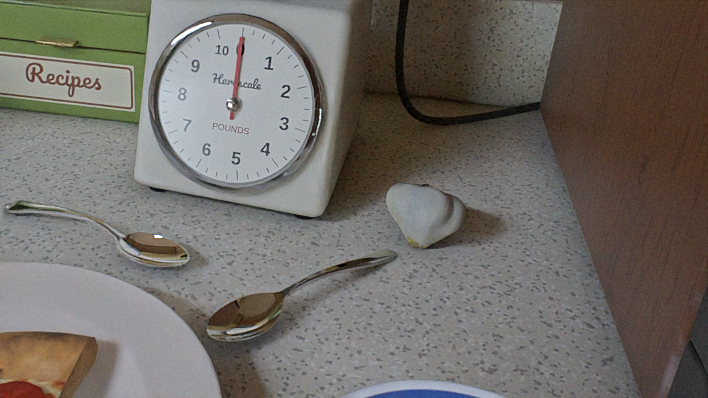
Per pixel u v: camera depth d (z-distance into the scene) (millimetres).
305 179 477
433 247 471
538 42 649
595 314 419
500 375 372
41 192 509
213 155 488
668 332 319
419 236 460
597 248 428
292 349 381
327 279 436
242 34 476
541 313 417
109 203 500
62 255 445
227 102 480
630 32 420
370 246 468
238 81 479
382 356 380
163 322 366
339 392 356
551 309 421
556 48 601
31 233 465
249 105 479
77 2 589
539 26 644
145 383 335
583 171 477
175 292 418
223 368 367
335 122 473
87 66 598
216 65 482
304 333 393
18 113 622
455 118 639
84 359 343
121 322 368
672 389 308
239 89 480
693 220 308
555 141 563
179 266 440
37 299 382
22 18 591
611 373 378
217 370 366
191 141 491
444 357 381
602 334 404
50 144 574
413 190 457
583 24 526
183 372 337
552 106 588
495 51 660
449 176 557
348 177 548
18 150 563
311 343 386
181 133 492
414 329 400
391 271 446
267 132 478
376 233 482
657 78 369
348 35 466
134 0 602
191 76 487
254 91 477
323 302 416
